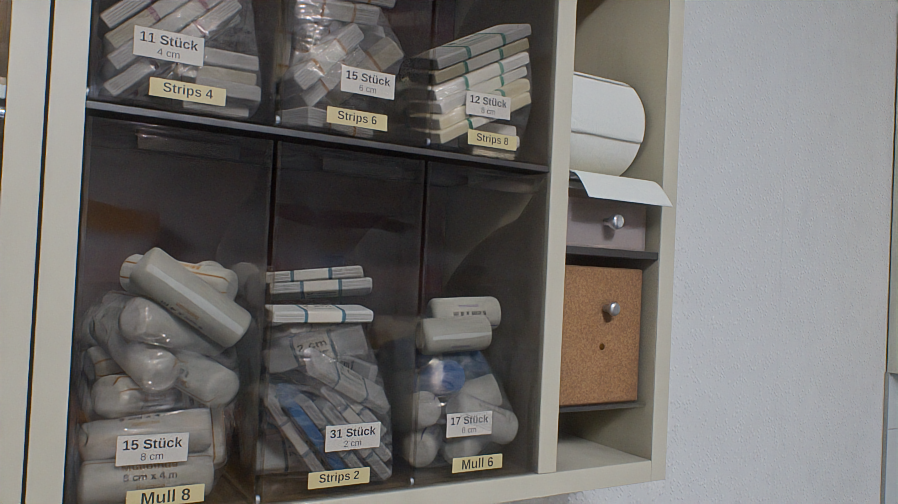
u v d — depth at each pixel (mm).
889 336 1178
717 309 981
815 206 1088
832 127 1109
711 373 976
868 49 1155
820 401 1097
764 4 1027
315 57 519
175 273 467
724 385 989
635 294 680
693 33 955
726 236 990
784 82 1050
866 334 1157
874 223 1166
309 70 516
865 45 1151
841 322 1123
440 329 566
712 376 977
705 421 971
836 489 1119
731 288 995
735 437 1001
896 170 1182
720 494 986
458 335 572
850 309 1135
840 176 1120
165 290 465
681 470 948
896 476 1188
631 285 678
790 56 1057
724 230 988
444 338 566
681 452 948
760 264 1026
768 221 1034
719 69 981
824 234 1100
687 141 951
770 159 1035
